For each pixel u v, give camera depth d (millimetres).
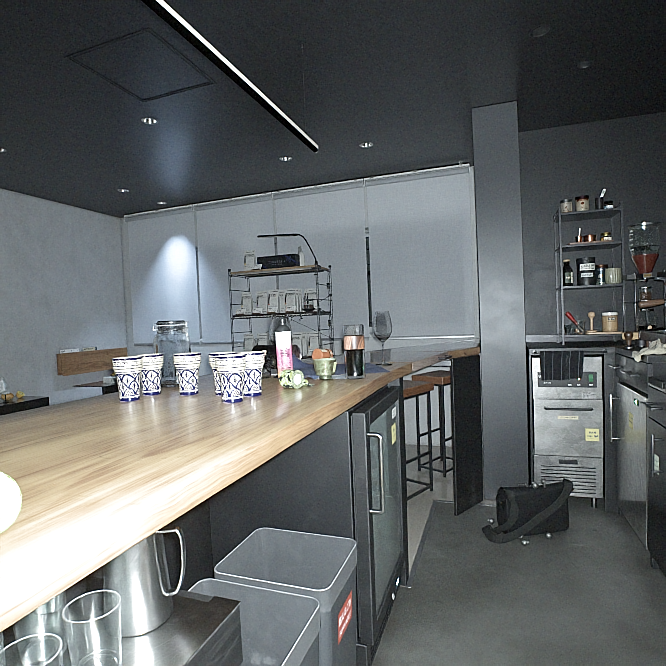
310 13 1800
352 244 4104
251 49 2029
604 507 2570
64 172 3492
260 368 1237
